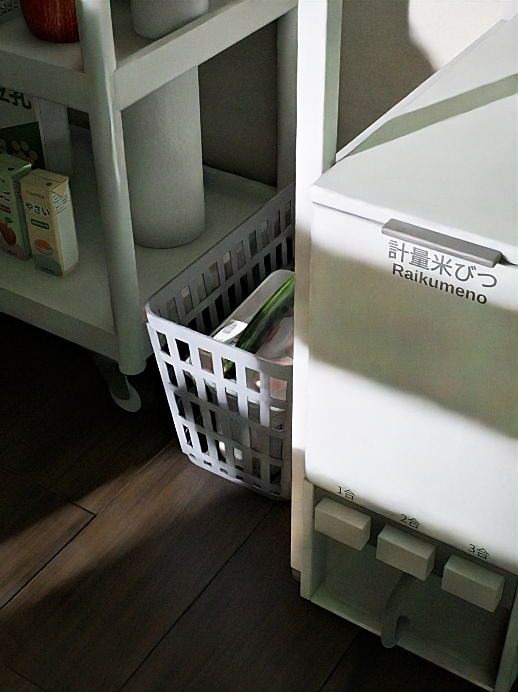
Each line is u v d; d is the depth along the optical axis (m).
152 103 1.145
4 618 0.987
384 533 0.855
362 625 0.961
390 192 0.703
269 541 1.060
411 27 1.130
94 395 1.242
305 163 0.738
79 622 0.982
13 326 1.352
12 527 1.077
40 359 1.297
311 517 0.916
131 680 0.932
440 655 0.932
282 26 1.167
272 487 1.091
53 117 1.321
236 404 1.068
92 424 1.201
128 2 1.112
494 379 0.712
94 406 1.226
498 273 0.663
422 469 0.799
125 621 0.983
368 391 0.786
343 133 1.255
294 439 0.909
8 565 1.037
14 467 1.147
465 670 0.919
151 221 1.240
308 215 0.762
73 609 0.994
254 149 1.345
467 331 0.702
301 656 0.951
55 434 1.188
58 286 1.202
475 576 0.819
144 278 1.214
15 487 1.123
